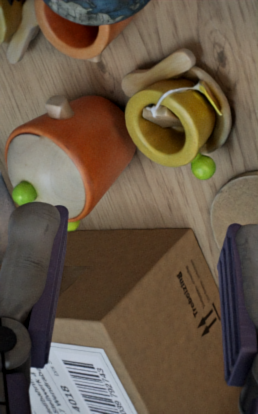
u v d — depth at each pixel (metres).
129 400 0.539
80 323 0.522
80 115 0.526
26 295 0.166
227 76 0.483
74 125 0.515
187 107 0.470
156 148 0.503
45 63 0.572
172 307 0.558
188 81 0.489
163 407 0.548
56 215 0.183
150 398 0.538
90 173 0.507
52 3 0.281
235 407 0.607
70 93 0.574
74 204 0.517
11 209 0.713
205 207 0.557
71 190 0.509
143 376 0.534
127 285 0.537
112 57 0.530
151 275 0.543
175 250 0.562
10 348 0.156
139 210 0.600
